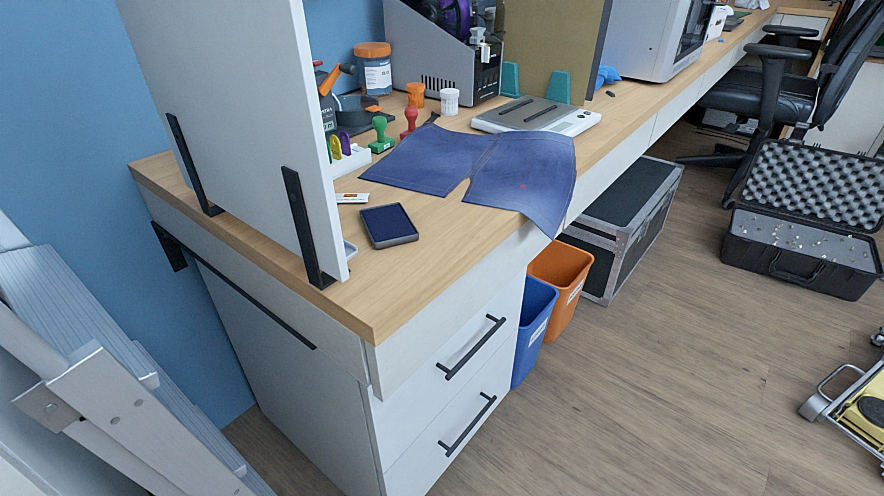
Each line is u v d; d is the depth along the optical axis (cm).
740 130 287.3
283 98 37.2
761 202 184.8
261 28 34.5
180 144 57.1
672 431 119.3
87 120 71.8
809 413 118.3
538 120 86.4
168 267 92.0
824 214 175.1
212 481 56.4
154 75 52.8
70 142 71.1
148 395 44.7
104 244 80.7
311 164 39.4
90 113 71.7
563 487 107.6
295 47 32.9
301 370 79.7
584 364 138.1
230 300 88.2
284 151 41.4
